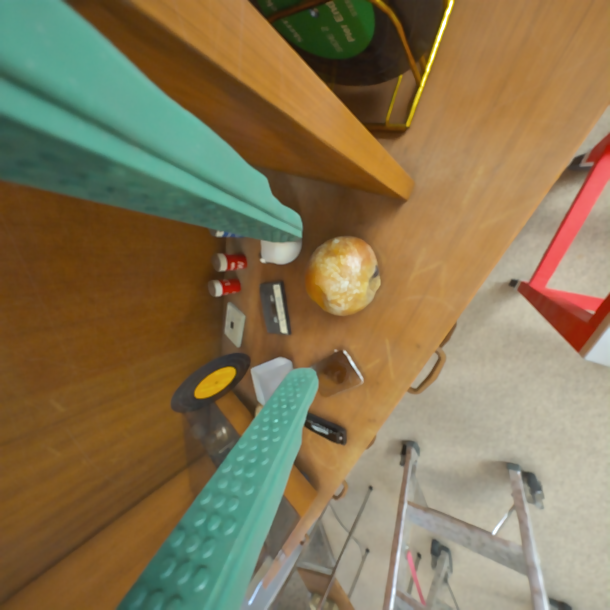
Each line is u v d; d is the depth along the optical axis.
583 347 0.236
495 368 0.795
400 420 1.113
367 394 0.304
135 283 0.359
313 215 0.290
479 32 0.157
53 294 0.292
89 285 0.316
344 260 0.218
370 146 0.125
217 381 0.448
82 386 0.375
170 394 0.536
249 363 0.499
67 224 0.271
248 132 0.122
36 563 0.481
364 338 0.285
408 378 0.258
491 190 0.173
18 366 0.301
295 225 0.086
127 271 0.343
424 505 1.145
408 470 0.954
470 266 0.193
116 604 0.497
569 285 0.630
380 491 1.330
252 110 0.083
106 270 0.322
